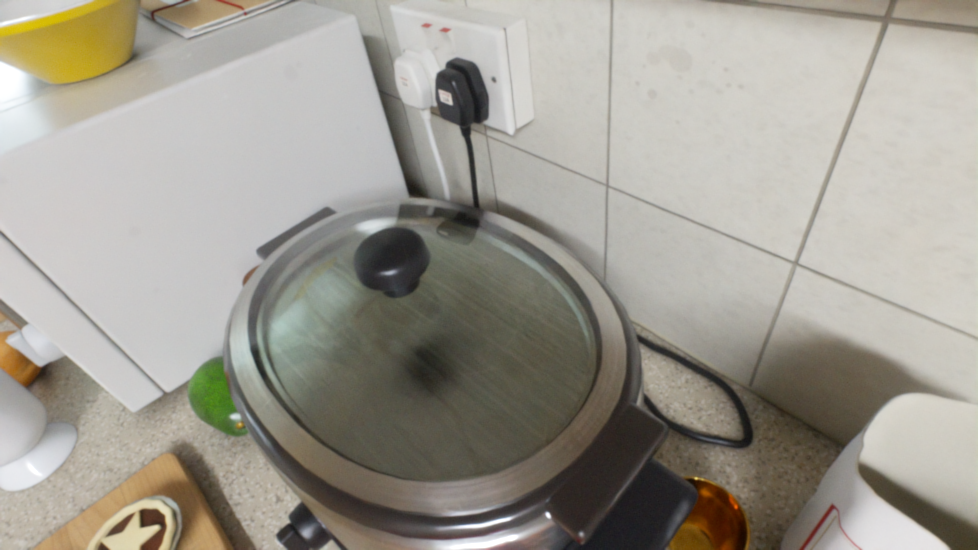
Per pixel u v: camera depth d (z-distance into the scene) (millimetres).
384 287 273
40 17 367
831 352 349
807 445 386
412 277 274
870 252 293
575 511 221
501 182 543
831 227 302
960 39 217
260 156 456
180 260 450
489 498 225
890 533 203
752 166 318
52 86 433
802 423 399
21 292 384
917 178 256
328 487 245
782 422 402
